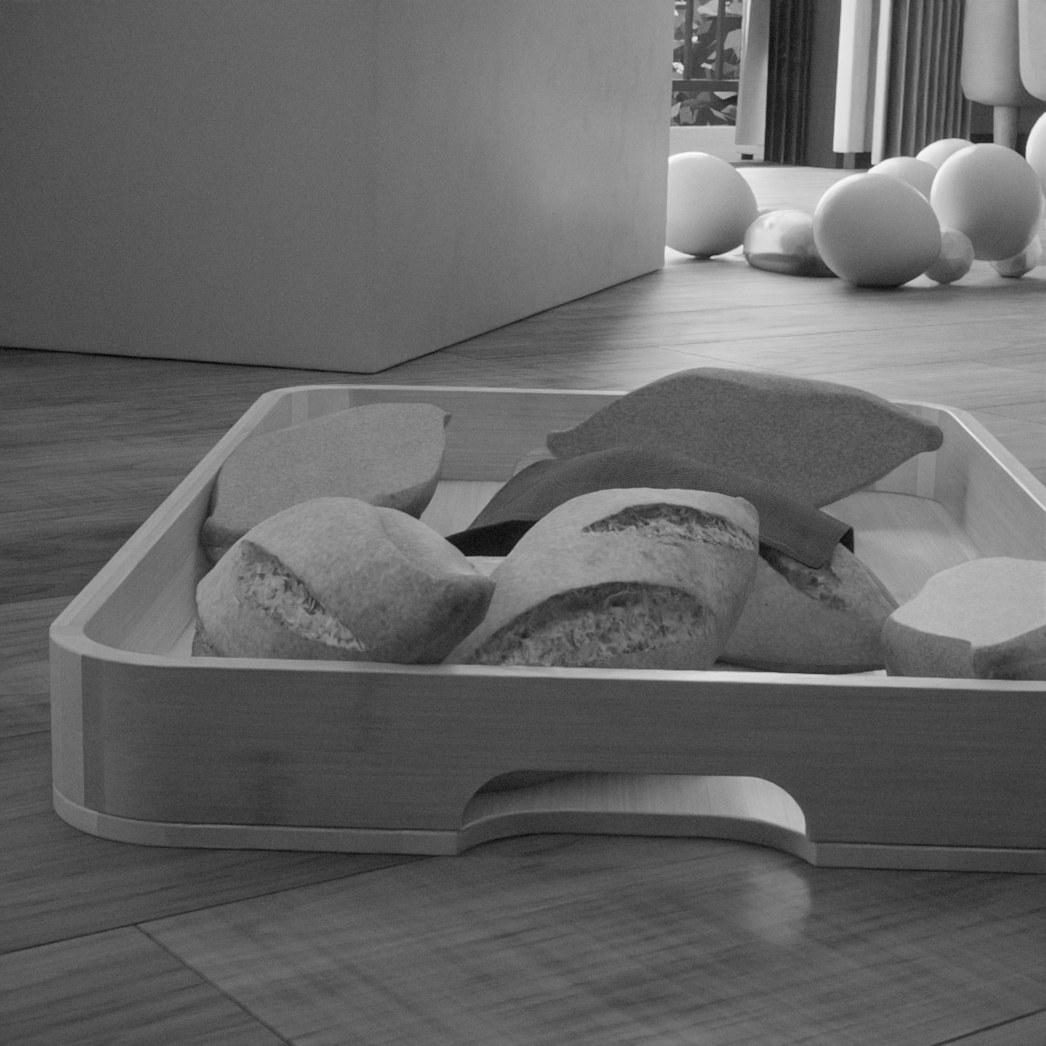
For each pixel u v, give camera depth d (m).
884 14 3.696
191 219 1.418
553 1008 0.492
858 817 0.577
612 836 0.599
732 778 0.627
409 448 0.886
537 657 0.602
